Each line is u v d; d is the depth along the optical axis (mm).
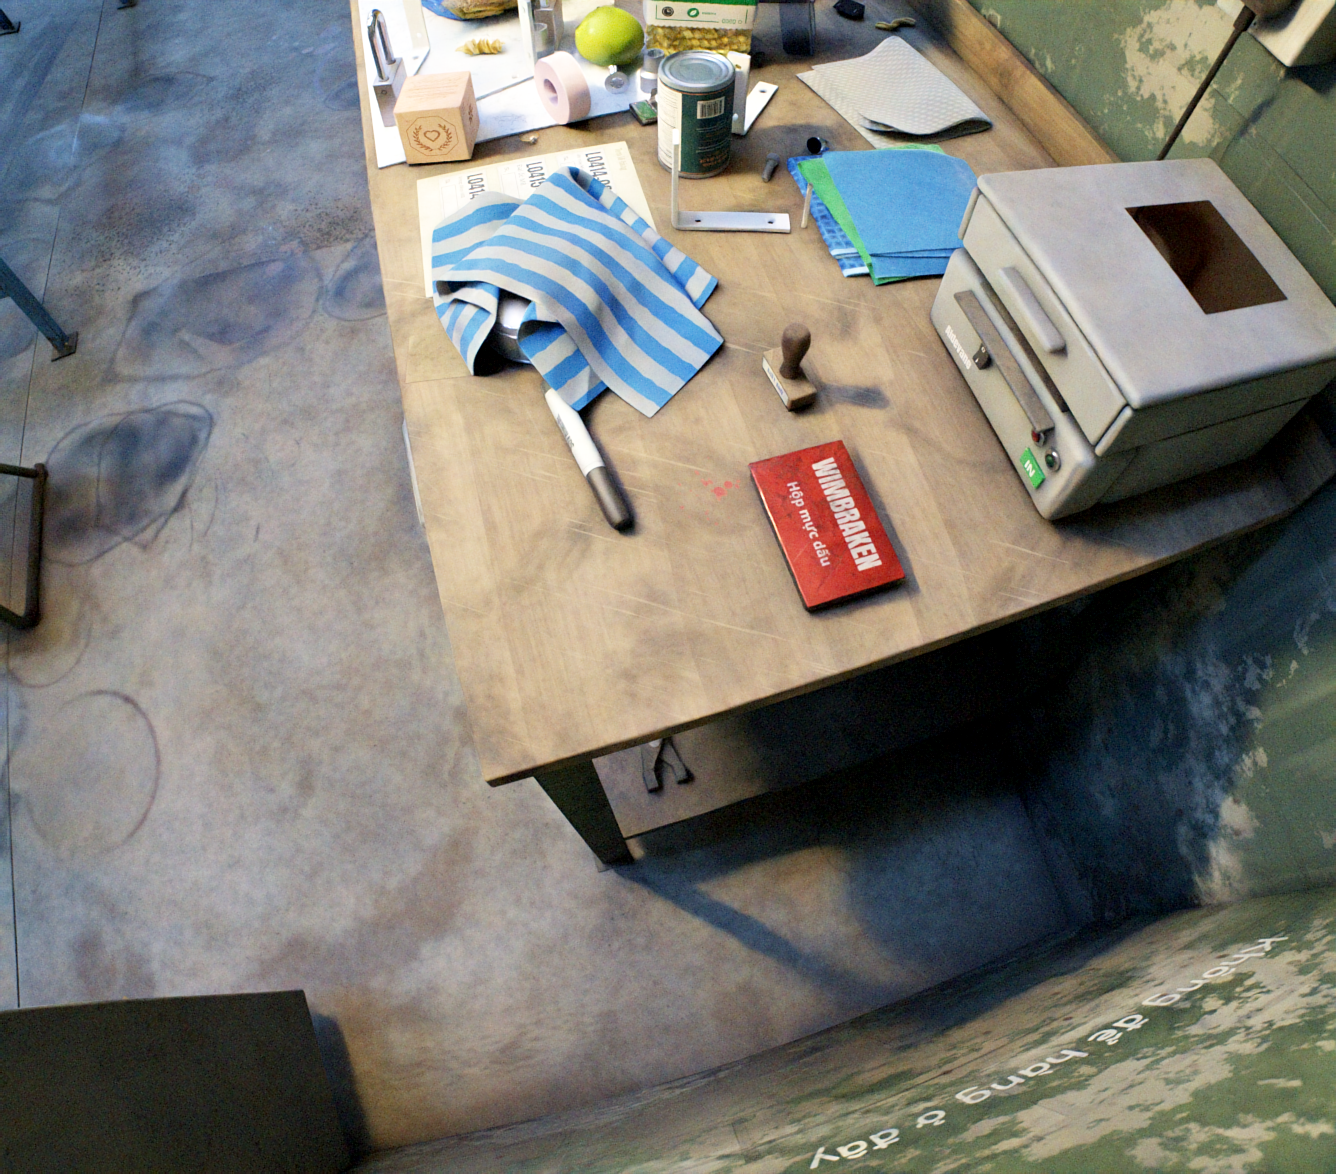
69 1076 548
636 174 731
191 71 2171
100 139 2036
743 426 616
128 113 2087
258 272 1768
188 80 2149
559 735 519
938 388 635
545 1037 1148
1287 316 477
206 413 1600
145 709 1336
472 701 527
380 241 695
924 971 1196
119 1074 605
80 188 1939
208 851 1240
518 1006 1166
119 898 1194
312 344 1673
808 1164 544
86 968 1139
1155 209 513
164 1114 642
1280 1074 362
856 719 1160
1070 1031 628
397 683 1374
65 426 1590
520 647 542
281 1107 857
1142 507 596
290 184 1900
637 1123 878
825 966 1200
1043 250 486
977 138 777
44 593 1422
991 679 1187
